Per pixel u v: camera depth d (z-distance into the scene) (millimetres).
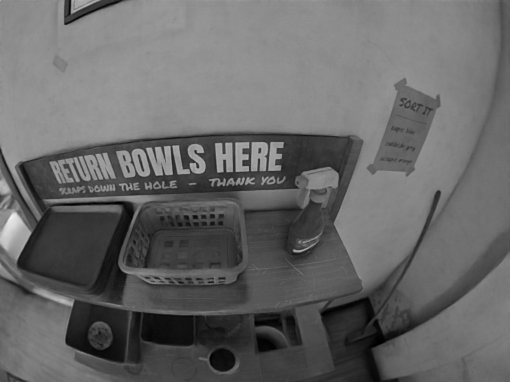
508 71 241
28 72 211
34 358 528
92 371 767
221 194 542
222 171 469
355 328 1294
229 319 674
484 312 342
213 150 433
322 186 351
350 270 432
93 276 323
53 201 464
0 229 834
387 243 867
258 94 391
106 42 258
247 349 584
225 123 422
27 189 366
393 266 1100
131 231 380
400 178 595
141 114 376
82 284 301
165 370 478
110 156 397
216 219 501
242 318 674
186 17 270
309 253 472
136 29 261
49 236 372
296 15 290
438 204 750
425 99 413
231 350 533
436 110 437
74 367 715
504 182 402
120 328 563
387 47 329
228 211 493
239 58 339
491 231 470
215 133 433
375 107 429
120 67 301
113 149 388
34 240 344
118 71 305
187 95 371
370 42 325
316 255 468
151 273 312
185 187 483
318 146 458
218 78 359
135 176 442
